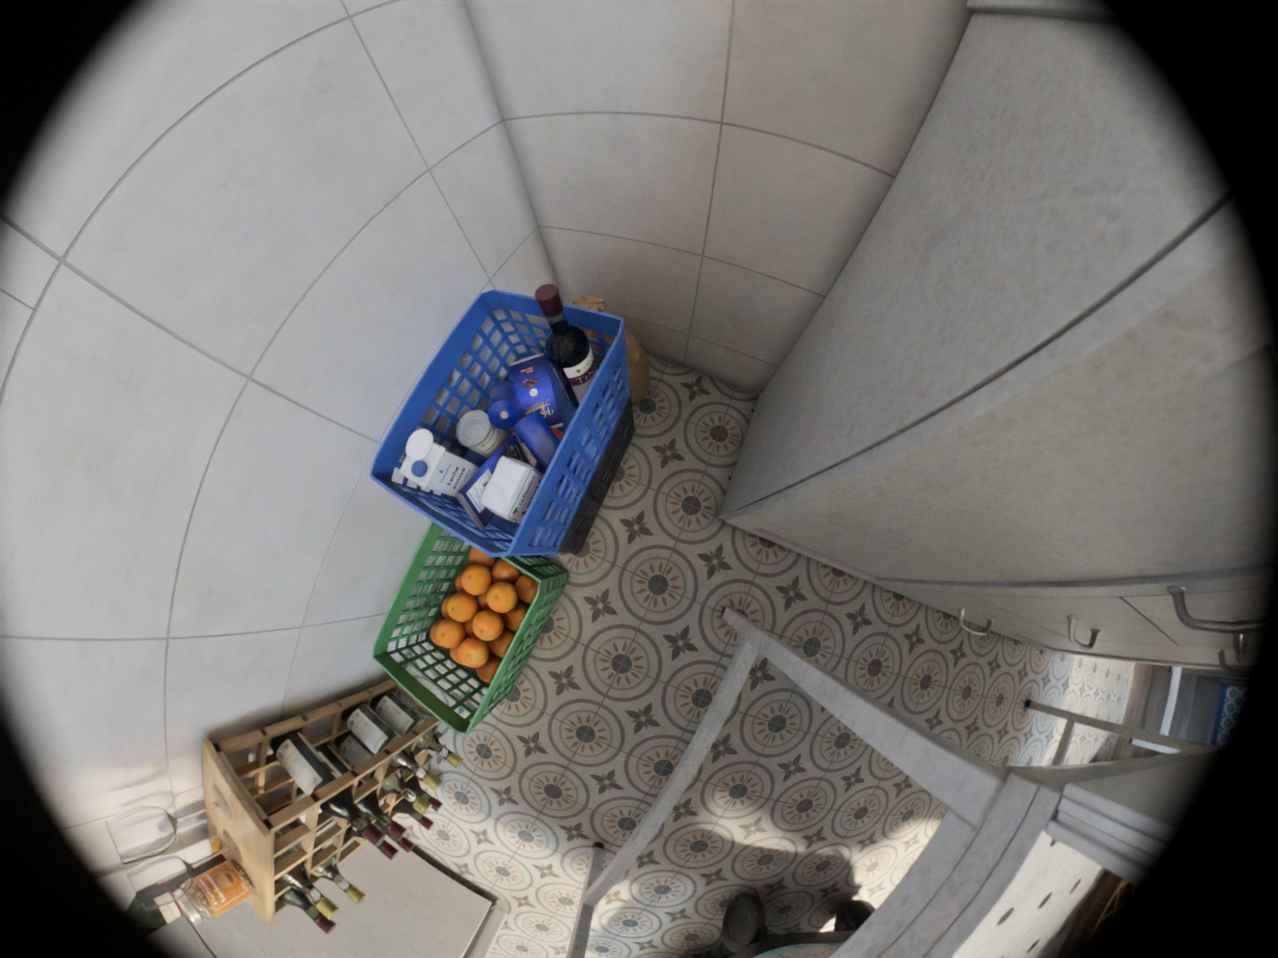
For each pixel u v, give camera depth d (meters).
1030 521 0.139
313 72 0.108
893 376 0.201
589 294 0.776
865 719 0.174
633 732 0.626
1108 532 0.078
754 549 0.734
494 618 0.639
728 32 0.168
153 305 0.099
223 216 0.129
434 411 0.576
